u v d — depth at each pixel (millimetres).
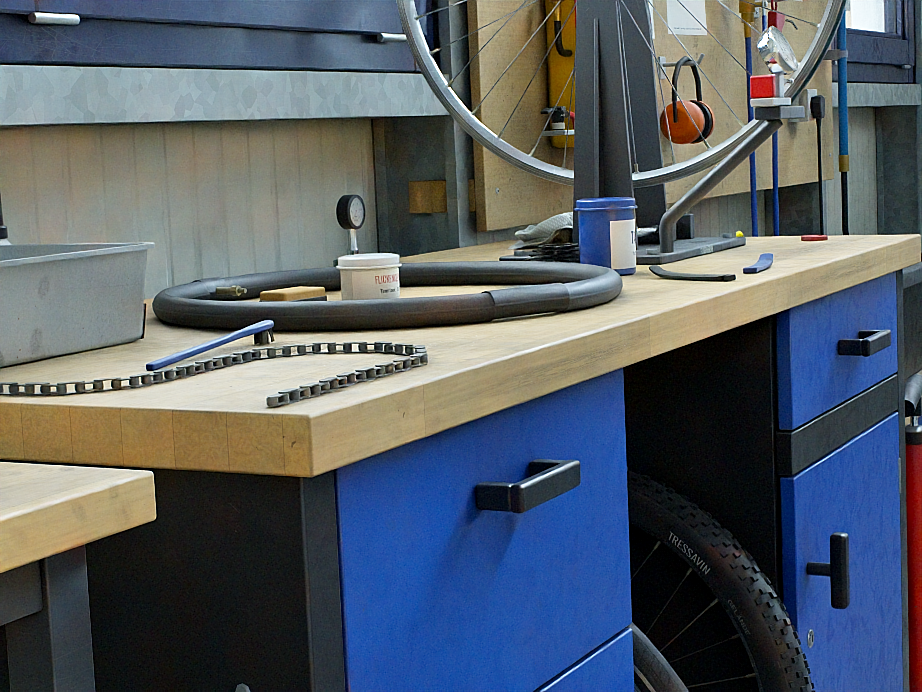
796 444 2054
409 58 2586
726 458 2073
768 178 3907
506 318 1604
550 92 2872
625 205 2001
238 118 2169
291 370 1304
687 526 2039
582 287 1643
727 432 2068
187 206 2306
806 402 2083
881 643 2408
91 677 1033
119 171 2182
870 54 4787
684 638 2126
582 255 2023
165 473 1171
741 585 2006
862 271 2219
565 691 1483
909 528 2686
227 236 2387
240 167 2411
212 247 2356
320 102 2334
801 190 4431
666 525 2050
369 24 2451
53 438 1186
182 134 2295
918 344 3324
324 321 1555
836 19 2161
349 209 2270
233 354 1356
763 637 1990
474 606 1333
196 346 1394
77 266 1460
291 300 1736
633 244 2018
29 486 1001
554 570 1460
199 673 1178
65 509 965
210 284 1872
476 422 1332
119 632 1206
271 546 1138
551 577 1455
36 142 2048
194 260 2321
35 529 944
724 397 2065
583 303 1643
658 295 1758
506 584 1381
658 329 1605
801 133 4119
